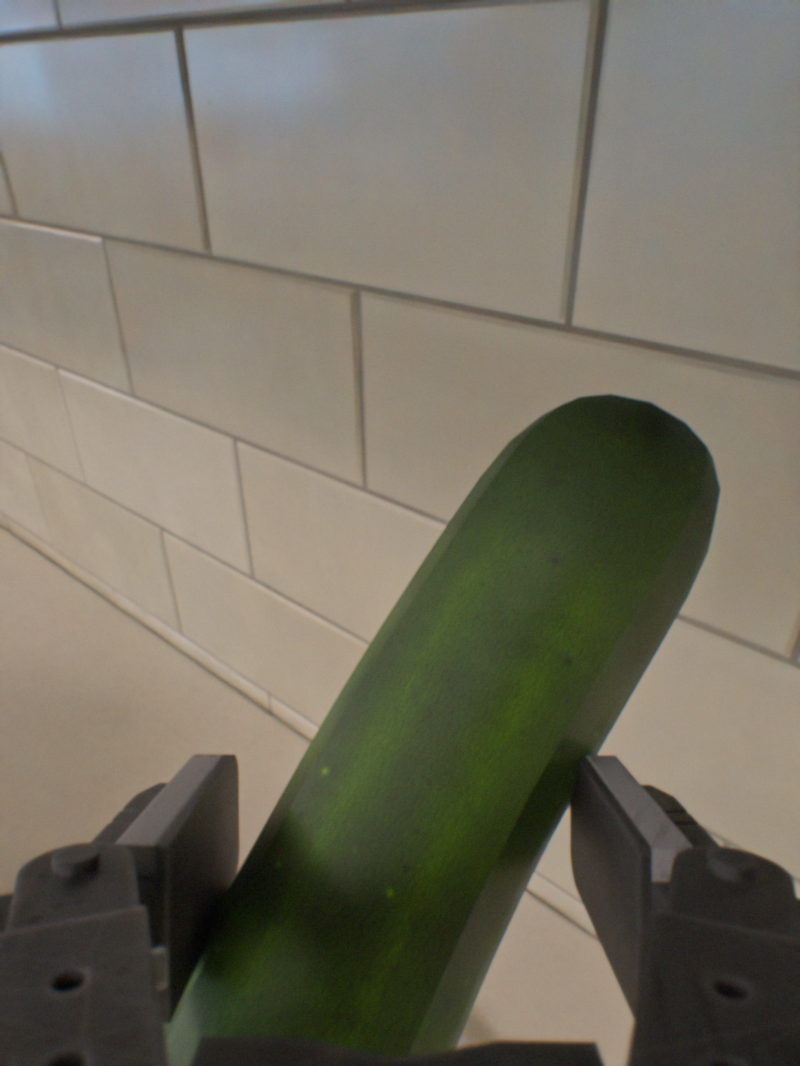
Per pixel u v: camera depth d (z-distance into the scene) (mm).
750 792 293
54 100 407
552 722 115
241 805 467
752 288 219
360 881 101
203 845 104
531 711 114
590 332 259
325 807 109
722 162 211
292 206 325
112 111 378
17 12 397
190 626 570
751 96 200
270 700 533
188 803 101
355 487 377
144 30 341
